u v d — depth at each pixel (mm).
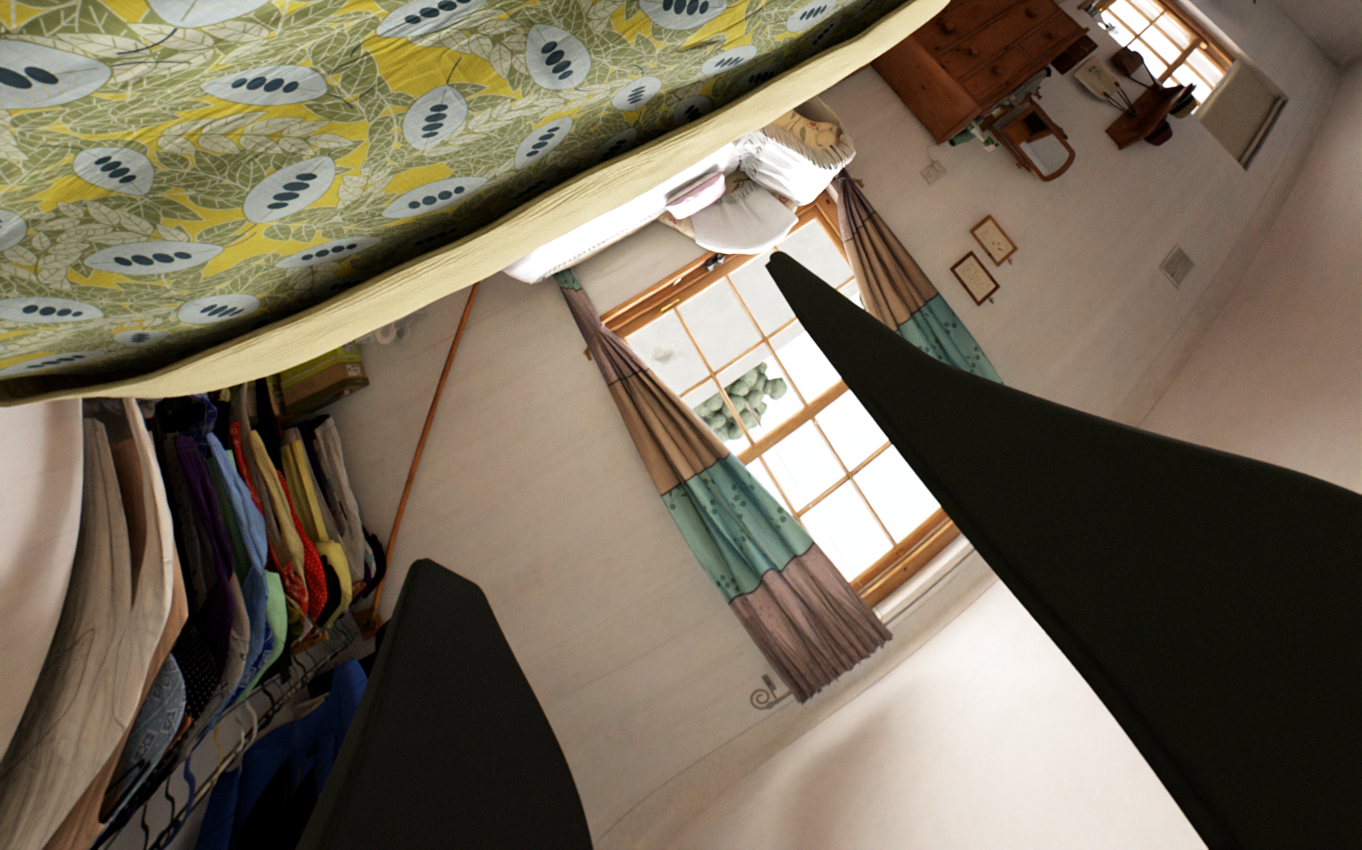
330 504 1653
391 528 1709
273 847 812
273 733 1019
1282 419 1289
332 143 298
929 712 1150
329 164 308
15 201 182
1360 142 2229
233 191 270
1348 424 1084
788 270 57
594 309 2195
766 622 1518
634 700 1415
